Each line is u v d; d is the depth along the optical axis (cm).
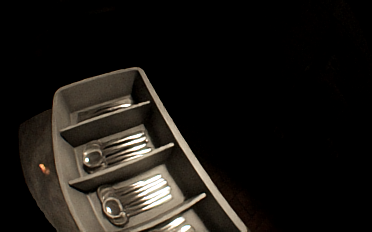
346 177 74.7
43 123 26.7
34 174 14.0
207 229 25.2
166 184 28.7
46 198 12.6
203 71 229.8
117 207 21.7
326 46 96.7
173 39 239.3
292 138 132.1
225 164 134.9
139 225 18.8
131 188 25.9
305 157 118.4
